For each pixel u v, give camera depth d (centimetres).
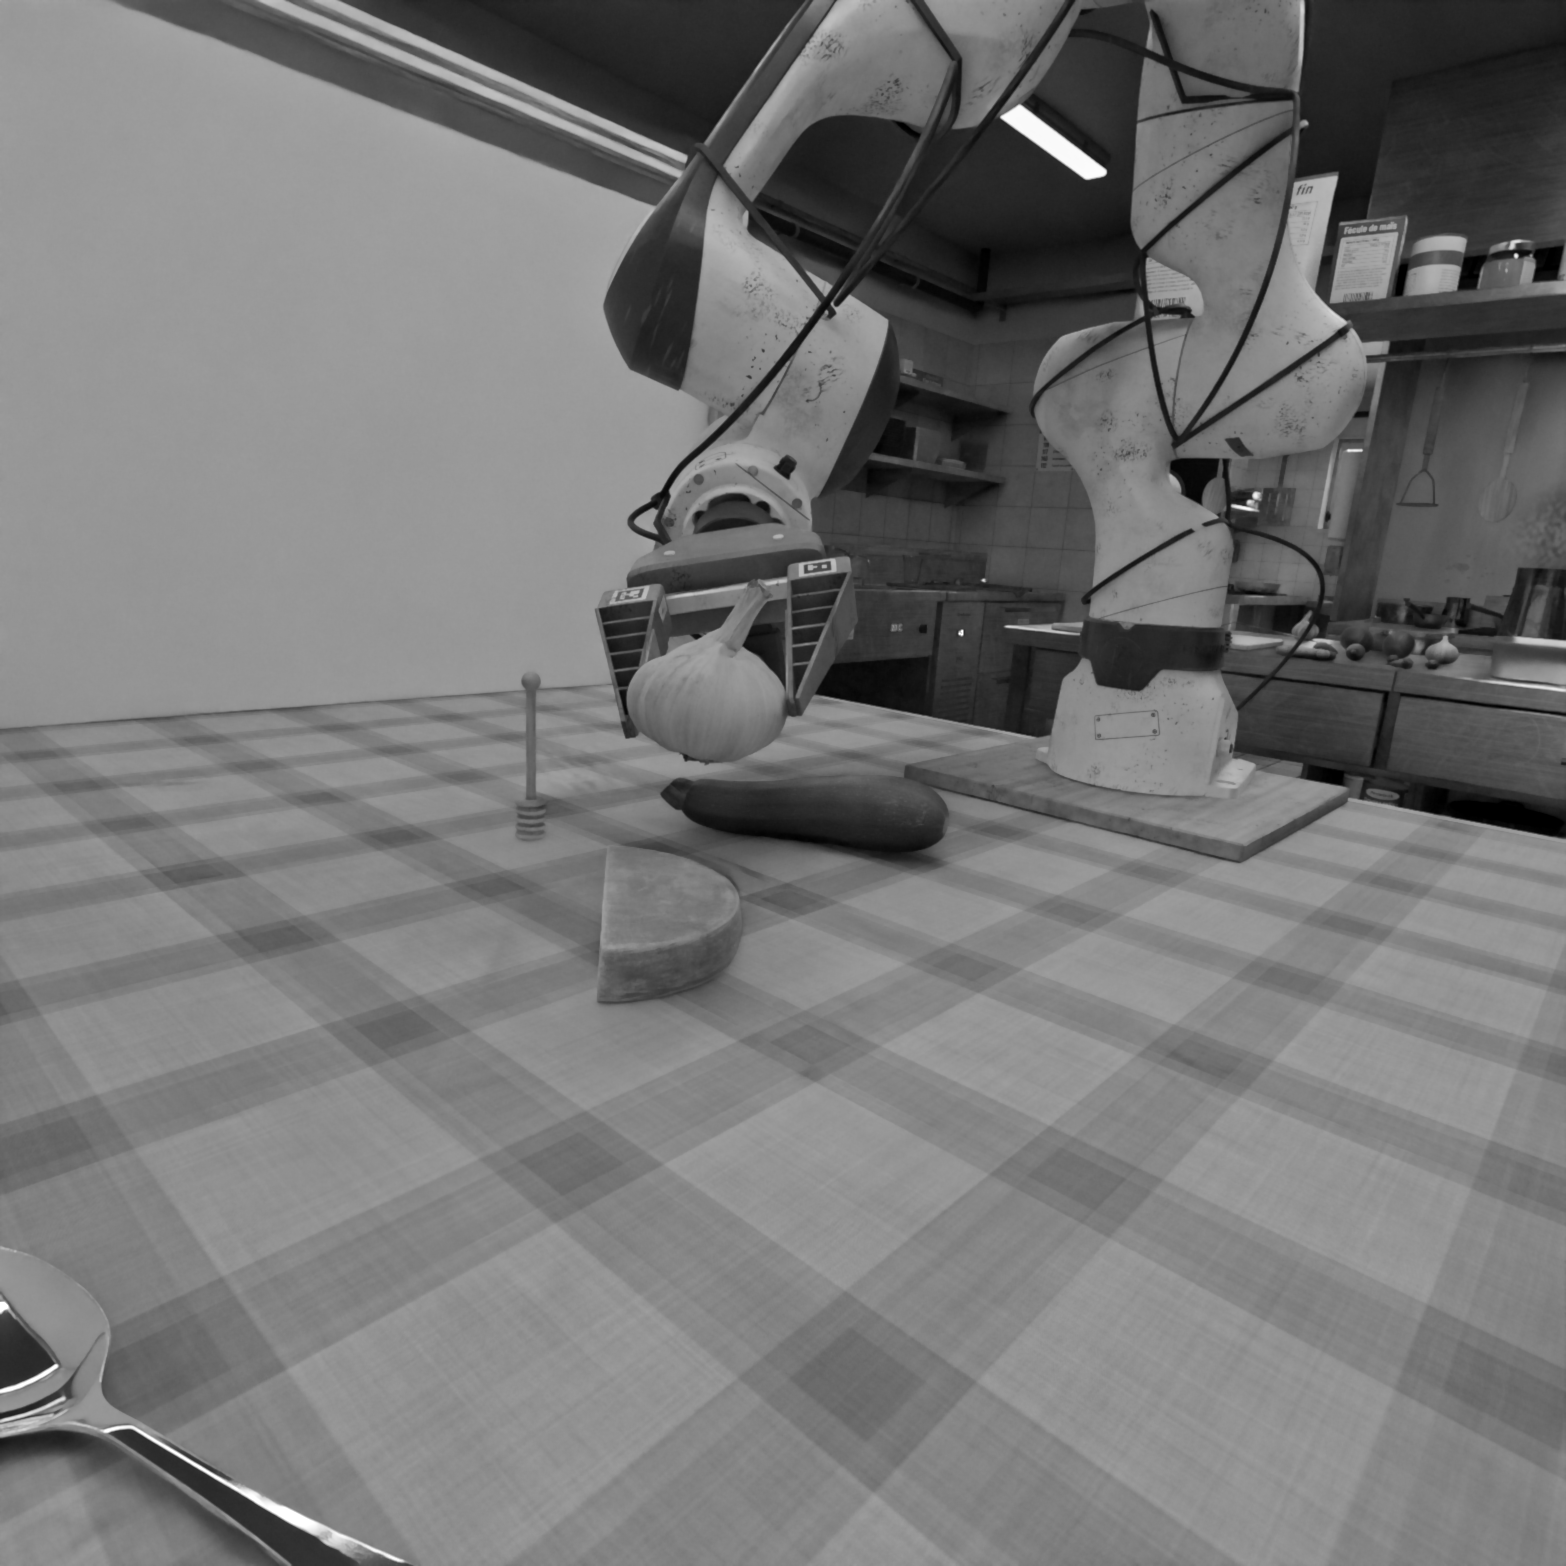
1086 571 490.9
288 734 91.5
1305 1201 32.6
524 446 118.0
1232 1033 44.1
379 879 56.2
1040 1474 22.2
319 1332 24.8
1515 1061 43.2
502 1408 23.0
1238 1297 28.1
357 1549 19.2
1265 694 190.9
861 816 64.4
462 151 105.6
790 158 392.1
